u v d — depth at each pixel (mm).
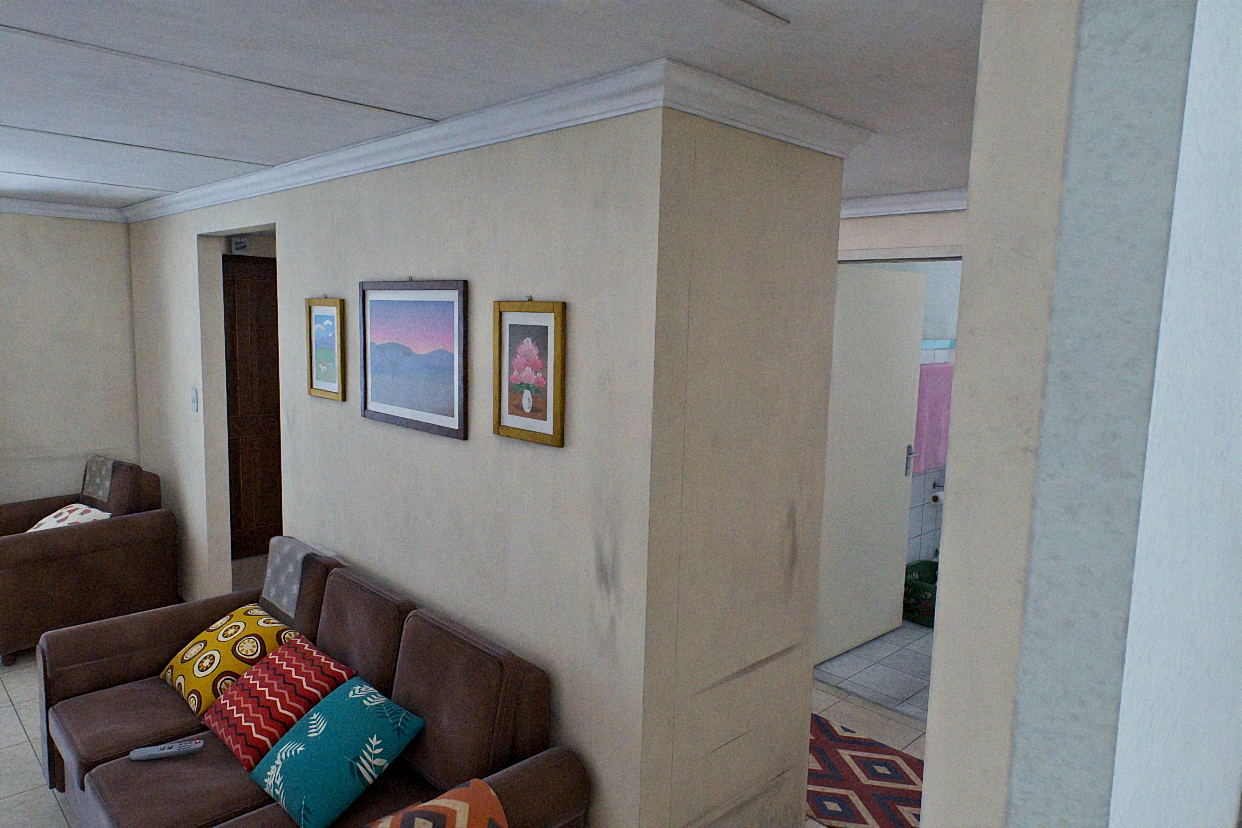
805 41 1585
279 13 1519
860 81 1838
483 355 2362
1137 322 468
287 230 3294
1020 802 532
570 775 2055
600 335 1997
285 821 2100
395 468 2781
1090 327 485
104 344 4929
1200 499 587
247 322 5491
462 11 1478
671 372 1917
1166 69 451
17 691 3671
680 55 1689
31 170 3506
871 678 4030
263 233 5492
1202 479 585
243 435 5551
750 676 2282
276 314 5623
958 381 543
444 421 2521
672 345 1910
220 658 2730
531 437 2194
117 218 4897
